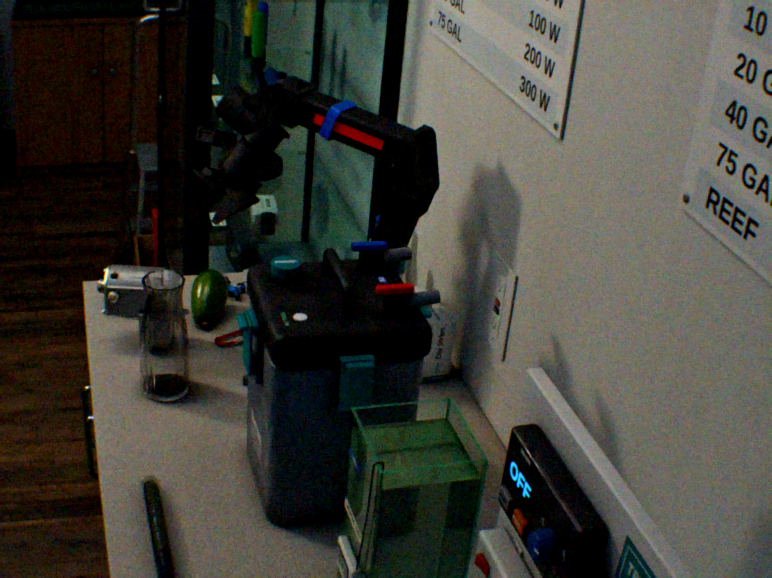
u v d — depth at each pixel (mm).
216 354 1809
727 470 1068
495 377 1677
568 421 991
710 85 1051
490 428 1689
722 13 1018
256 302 1385
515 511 1025
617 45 1240
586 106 1328
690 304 1126
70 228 4181
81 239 4104
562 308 1433
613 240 1285
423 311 1432
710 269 1084
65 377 3249
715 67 1039
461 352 1819
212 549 1378
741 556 1044
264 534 1417
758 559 1015
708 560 1105
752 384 1021
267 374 1350
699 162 1082
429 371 1782
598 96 1296
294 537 1417
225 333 1873
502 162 1601
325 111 1602
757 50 968
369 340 1319
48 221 4220
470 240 1749
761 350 1004
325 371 1324
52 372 3265
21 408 3077
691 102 1097
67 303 3655
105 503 1435
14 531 2598
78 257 3968
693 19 1078
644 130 1196
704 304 1099
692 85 1092
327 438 1376
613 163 1272
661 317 1186
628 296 1257
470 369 1782
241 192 1760
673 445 1171
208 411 1659
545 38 1415
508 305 1599
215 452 1567
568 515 924
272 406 1348
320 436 1372
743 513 1041
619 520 892
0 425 2989
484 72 1631
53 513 2681
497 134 1612
